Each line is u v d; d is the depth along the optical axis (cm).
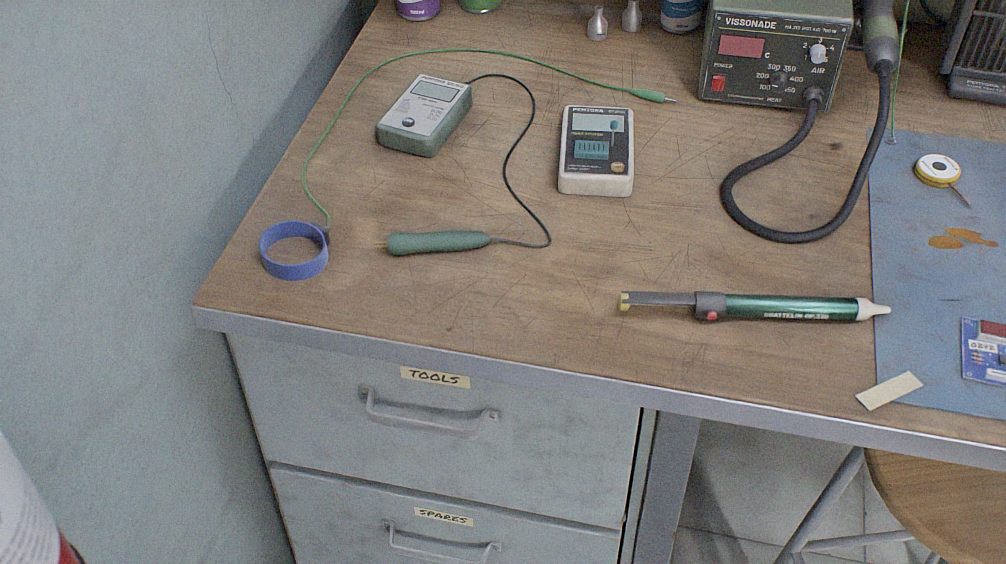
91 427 93.6
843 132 111.9
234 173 114.6
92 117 85.9
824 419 84.6
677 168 107.6
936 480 112.3
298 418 106.9
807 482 180.0
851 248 98.6
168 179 100.2
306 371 100.4
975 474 112.8
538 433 98.7
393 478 111.1
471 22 129.0
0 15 72.8
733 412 86.7
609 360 88.6
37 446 85.7
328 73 138.4
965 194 103.9
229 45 108.5
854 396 85.6
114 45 87.4
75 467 92.0
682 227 100.9
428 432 96.9
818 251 98.3
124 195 92.8
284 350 98.8
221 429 122.3
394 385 98.7
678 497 103.2
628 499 110.8
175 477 112.2
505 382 91.1
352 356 96.9
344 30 141.9
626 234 100.2
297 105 129.5
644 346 89.7
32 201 79.8
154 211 98.5
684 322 91.8
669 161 108.5
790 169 107.4
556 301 93.7
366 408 97.6
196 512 119.1
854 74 120.0
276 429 109.5
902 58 122.4
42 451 86.5
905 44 124.6
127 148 92.0
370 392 99.0
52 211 82.5
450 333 91.0
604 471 100.7
